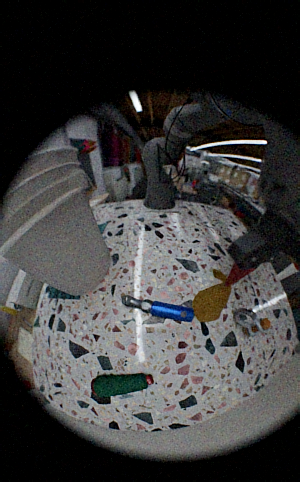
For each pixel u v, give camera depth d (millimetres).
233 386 170
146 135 1765
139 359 206
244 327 279
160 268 359
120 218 503
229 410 117
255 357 220
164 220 524
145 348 224
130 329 245
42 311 185
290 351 212
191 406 138
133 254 376
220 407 130
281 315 312
